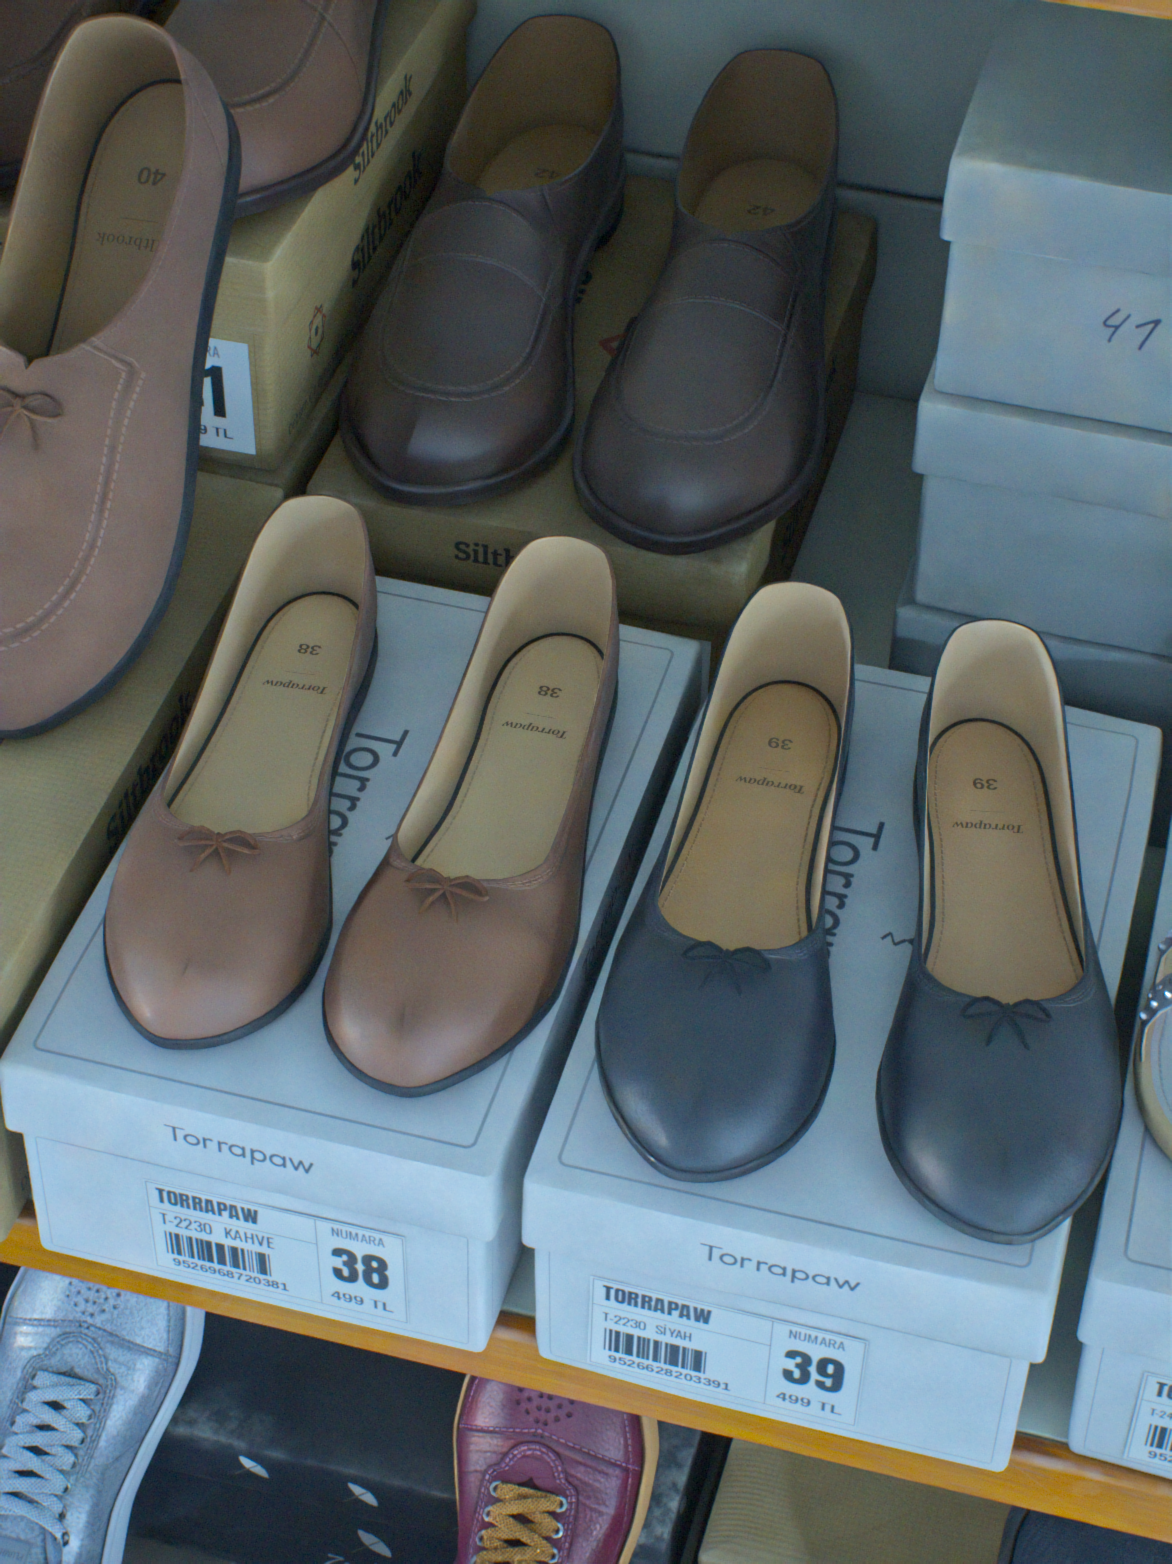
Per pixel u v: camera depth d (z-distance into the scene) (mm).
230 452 1303
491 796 1146
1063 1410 1081
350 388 1313
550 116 1474
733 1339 1049
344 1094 1043
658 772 1185
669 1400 1100
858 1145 1032
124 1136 1057
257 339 1259
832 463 1510
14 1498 1401
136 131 1204
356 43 1292
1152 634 1225
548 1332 1077
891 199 1483
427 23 1384
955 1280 991
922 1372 1033
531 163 1450
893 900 1123
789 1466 1474
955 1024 1024
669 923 1058
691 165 1398
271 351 1264
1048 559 1215
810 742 1171
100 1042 1059
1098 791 1170
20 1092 1057
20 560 1125
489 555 1295
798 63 1411
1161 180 1097
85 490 1125
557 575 1199
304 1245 1076
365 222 1363
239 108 1231
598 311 1409
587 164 1365
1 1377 1447
